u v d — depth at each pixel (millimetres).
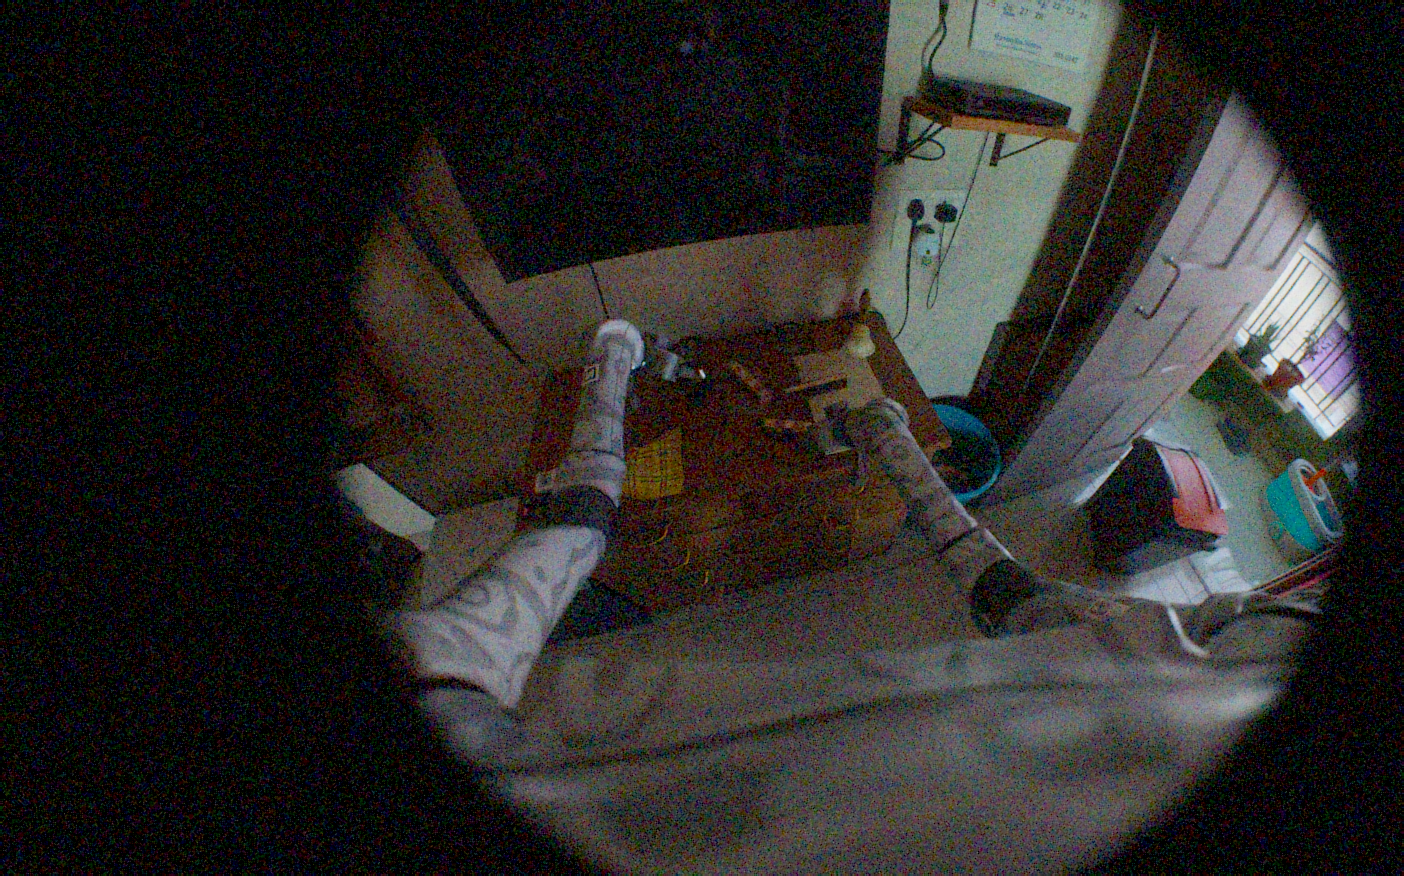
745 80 489
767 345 928
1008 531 1498
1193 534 1006
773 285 887
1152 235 610
